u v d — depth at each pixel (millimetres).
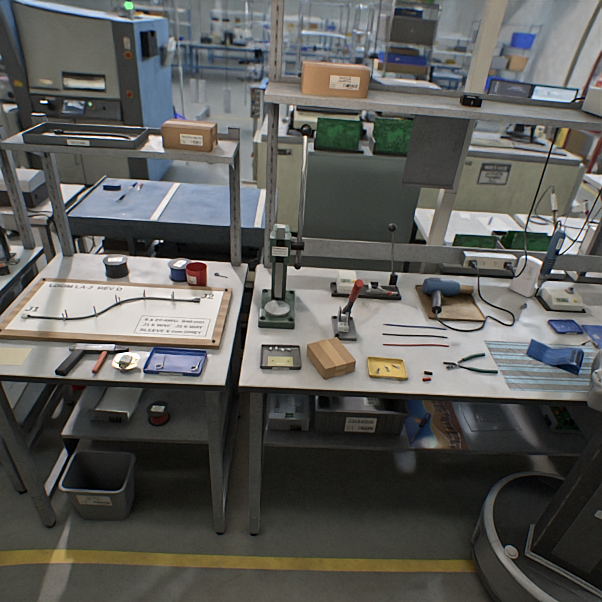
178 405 2058
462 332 1663
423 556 1874
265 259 1927
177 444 2245
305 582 1752
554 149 3977
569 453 2006
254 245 2136
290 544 1874
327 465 2212
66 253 1893
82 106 4273
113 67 4212
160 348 1436
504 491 1858
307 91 1384
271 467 2177
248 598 1686
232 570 1767
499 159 3815
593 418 1734
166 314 1580
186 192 2420
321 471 2181
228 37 12545
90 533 1836
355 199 2203
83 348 1396
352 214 2246
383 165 2115
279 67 1525
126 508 1859
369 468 2218
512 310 1817
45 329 1459
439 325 1689
